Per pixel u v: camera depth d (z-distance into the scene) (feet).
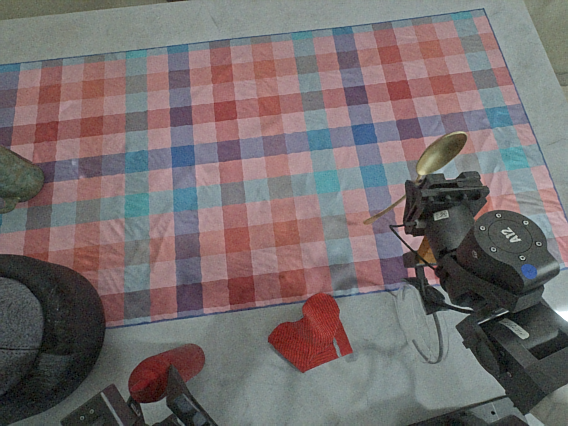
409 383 1.751
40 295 1.516
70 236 1.987
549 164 2.105
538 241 0.868
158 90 2.278
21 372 1.431
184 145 2.156
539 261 0.837
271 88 2.277
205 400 1.734
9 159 1.809
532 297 0.889
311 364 1.767
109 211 2.031
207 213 2.023
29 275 1.547
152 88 2.283
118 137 2.176
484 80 2.285
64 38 2.413
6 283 1.515
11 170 1.821
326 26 2.430
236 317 1.852
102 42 2.401
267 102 2.245
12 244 1.975
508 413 1.678
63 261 1.945
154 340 1.820
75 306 1.588
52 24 2.450
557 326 0.928
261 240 1.973
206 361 1.788
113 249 1.963
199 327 1.838
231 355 1.796
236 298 1.878
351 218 2.009
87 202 2.048
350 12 2.466
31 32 2.430
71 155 2.141
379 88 2.272
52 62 2.350
